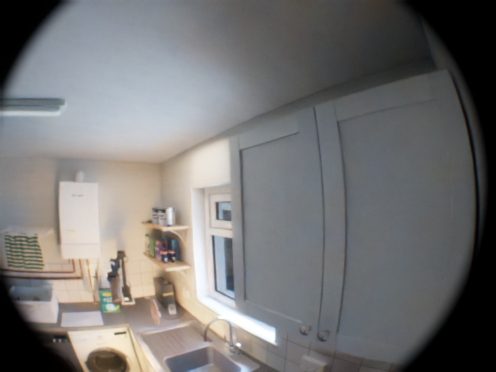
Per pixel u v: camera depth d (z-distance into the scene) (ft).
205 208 6.204
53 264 5.276
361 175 1.559
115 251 6.813
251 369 3.343
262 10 1.462
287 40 1.876
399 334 1.088
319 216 1.836
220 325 4.824
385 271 1.325
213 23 1.625
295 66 2.361
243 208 2.688
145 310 6.006
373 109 1.428
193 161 5.994
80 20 1.182
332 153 1.748
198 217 6.084
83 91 2.417
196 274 5.847
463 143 0.852
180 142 5.580
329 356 2.474
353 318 1.467
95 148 5.343
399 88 1.226
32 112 2.176
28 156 4.986
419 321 0.985
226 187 5.437
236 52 2.107
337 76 2.495
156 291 6.819
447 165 0.984
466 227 0.821
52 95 2.250
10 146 3.707
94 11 1.146
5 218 4.285
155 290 6.822
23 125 2.845
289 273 2.088
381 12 1.199
